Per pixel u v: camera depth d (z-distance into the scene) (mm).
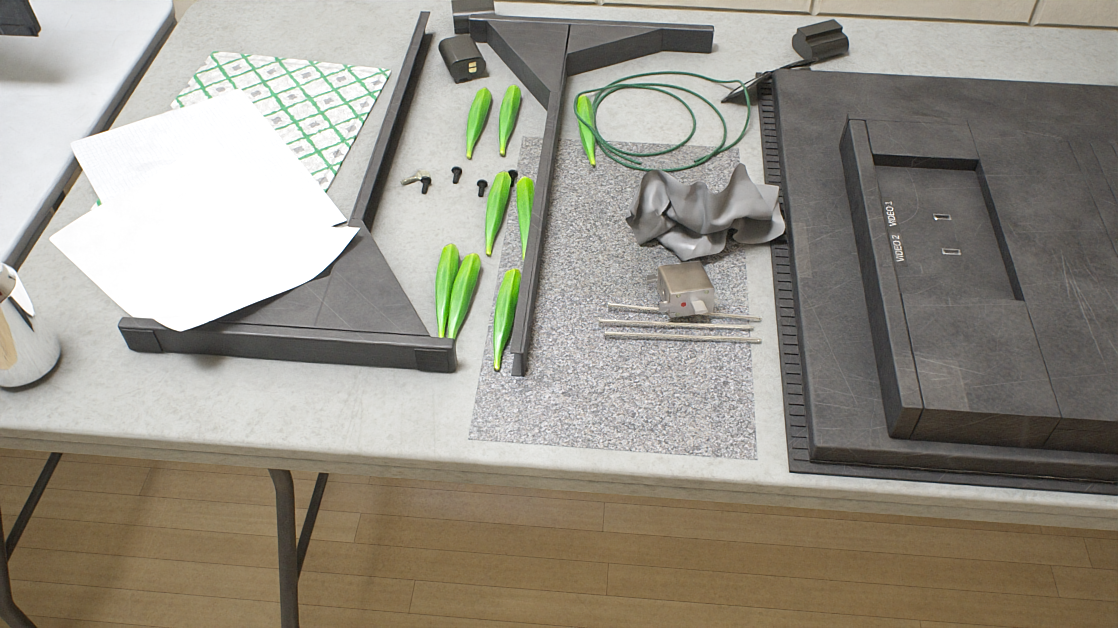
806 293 935
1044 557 1590
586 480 859
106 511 1648
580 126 1136
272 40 1289
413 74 1232
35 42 1287
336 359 912
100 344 935
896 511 851
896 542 1609
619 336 934
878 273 890
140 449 884
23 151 1133
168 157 1116
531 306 932
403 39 1290
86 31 1305
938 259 924
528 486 873
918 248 934
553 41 1222
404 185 1091
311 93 1202
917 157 1005
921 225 956
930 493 825
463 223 1049
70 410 882
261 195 1070
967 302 865
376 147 1080
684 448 853
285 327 902
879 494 830
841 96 1150
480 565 1582
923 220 961
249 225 1038
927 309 859
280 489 1274
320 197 1070
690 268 958
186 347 918
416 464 858
